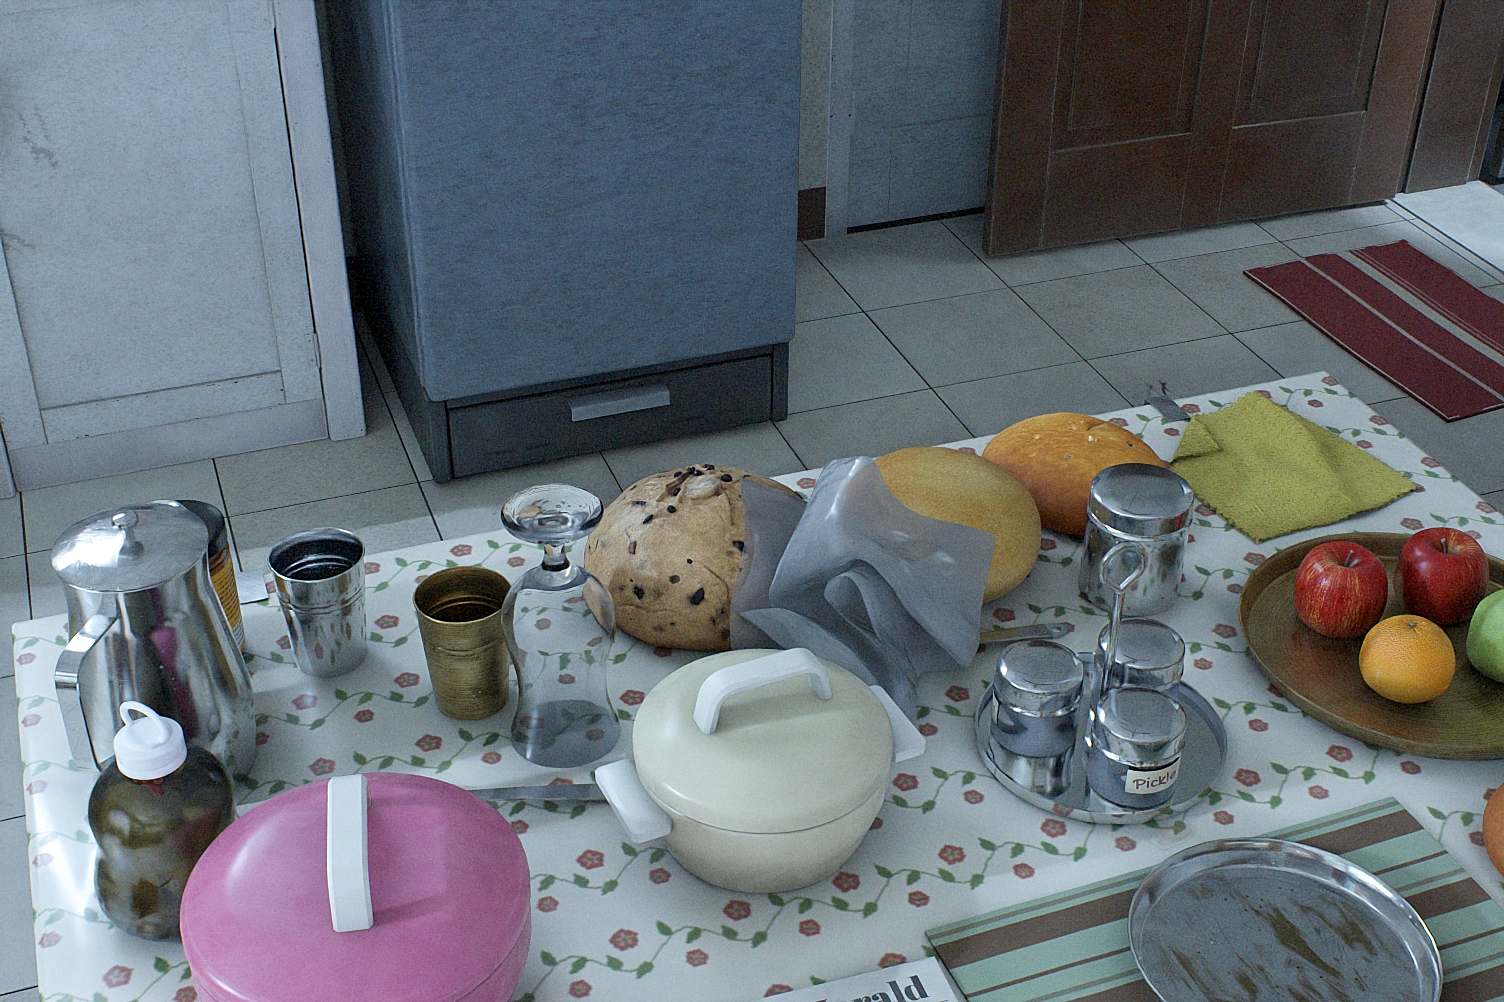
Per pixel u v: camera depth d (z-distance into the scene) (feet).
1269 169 12.523
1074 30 11.549
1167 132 12.150
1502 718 4.622
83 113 9.040
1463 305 11.753
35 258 9.326
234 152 9.390
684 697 4.145
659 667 4.779
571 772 4.452
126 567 4.033
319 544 4.749
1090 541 4.942
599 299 9.596
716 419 10.342
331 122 10.996
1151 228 12.480
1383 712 4.638
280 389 10.121
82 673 4.159
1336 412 5.834
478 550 5.198
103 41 8.898
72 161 9.141
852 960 3.972
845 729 4.063
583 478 10.107
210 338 9.861
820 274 12.102
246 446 10.273
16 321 9.432
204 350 9.885
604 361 9.797
